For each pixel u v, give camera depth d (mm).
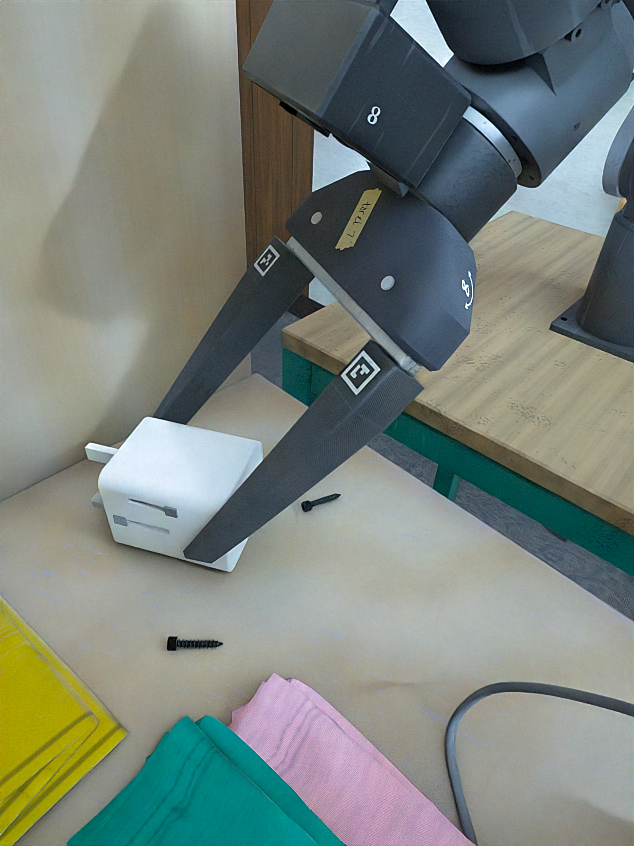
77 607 261
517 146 210
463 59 196
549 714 233
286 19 186
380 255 220
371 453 348
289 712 216
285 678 240
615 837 201
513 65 195
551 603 273
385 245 220
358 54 155
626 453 333
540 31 174
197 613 261
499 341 423
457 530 305
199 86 276
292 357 432
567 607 271
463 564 288
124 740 219
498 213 1513
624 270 389
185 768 199
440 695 237
